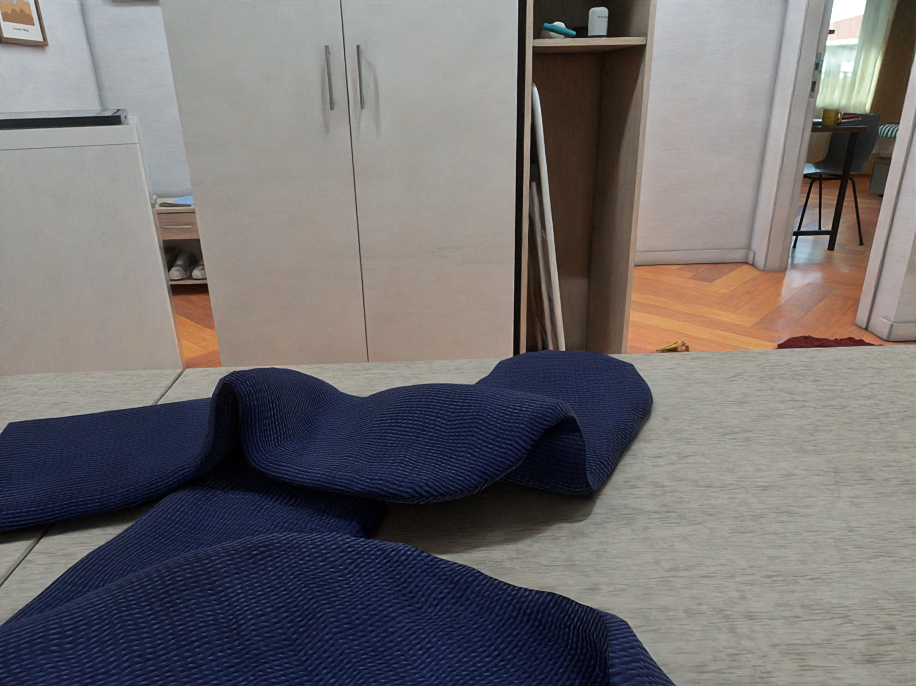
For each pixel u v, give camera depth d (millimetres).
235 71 1732
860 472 263
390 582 192
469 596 188
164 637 167
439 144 1823
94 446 278
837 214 3967
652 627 191
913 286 2578
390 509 246
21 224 1667
